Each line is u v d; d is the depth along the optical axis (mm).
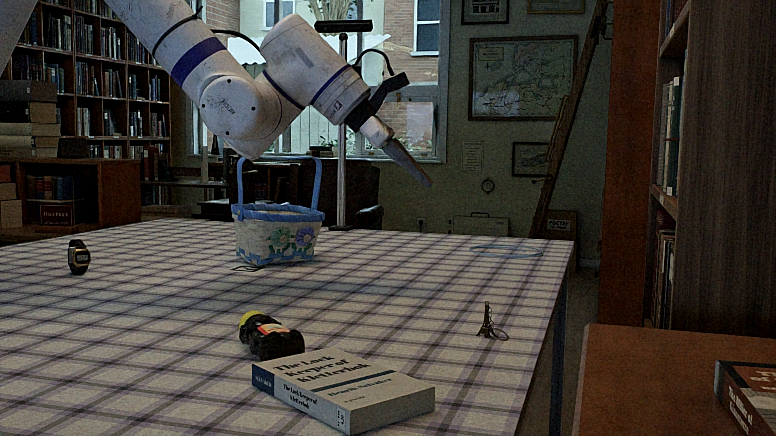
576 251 6546
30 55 5854
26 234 2897
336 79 1302
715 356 749
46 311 1151
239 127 1151
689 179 1015
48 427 702
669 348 775
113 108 6899
